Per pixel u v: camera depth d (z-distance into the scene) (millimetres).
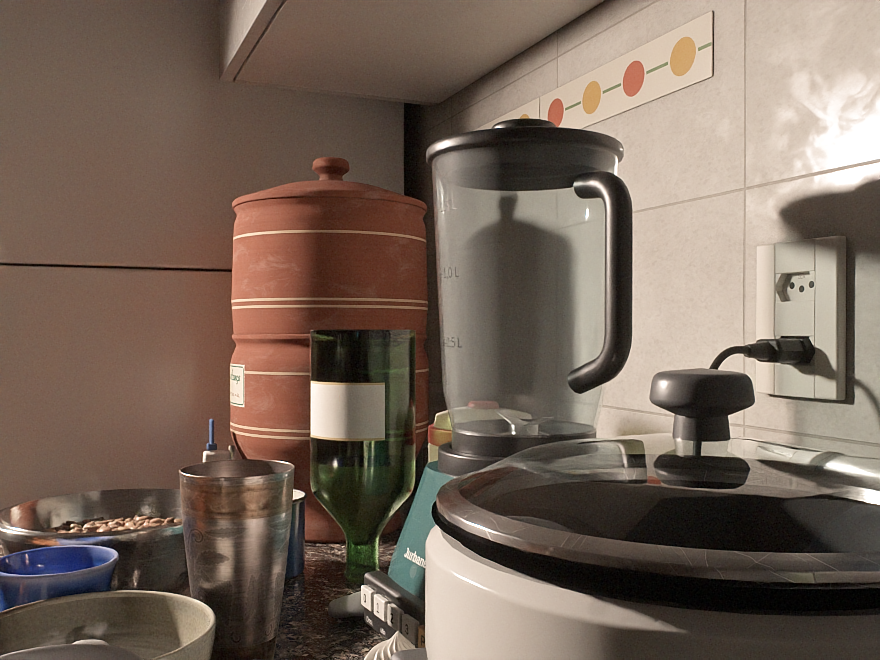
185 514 581
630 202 543
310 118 1287
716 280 742
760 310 681
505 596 289
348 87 1213
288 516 597
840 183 622
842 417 620
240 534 567
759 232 695
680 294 786
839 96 623
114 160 1179
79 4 1160
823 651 246
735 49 720
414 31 986
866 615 253
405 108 1436
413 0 894
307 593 804
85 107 1164
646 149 832
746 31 709
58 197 1151
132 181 1188
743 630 250
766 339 640
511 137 574
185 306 1217
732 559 256
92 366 1169
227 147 1239
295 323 961
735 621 253
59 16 1150
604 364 548
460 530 338
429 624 344
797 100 659
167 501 846
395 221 994
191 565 581
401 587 619
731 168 725
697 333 764
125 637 576
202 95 1225
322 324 958
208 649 505
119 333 1182
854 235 611
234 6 1070
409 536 635
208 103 1228
